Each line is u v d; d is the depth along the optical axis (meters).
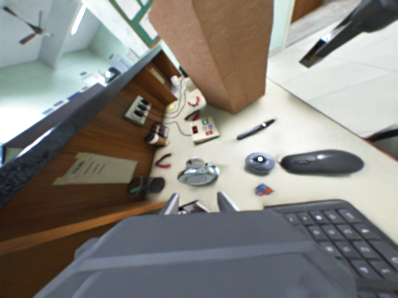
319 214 0.152
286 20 1.273
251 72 0.270
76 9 2.456
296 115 0.266
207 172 0.211
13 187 0.117
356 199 0.154
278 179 0.214
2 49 2.344
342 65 0.977
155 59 0.923
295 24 1.786
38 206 0.205
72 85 3.835
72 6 2.413
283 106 0.298
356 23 0.132
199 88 0.419
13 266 0.167
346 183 0.167
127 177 0.367
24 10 2.086
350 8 1.326
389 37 0.900
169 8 0.170
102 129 0.361
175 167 0.389
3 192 0.112
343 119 0.756
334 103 0.841
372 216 0.141
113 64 5.847
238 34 0.195
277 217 0.052
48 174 0.230
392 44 0.858
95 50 5.119
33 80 3.047
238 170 0.265
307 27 1.569
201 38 0.177
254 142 0.284
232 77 0.257
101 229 0.264
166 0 0.159
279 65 1.426
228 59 0.218
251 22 0.181
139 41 1.356
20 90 2.771
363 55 0.929
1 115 2.394
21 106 2.681
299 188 0.191
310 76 1.088
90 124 0.337
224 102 0.359
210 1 0.144
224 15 0.167
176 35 0.221
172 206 0.080
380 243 0.120
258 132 0.294
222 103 0.378
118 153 0.374
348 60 0.974
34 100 2.908
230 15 0.173
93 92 0.254
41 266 0.185
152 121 0.608
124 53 5.317
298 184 0.195
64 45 3.094
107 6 1.079
